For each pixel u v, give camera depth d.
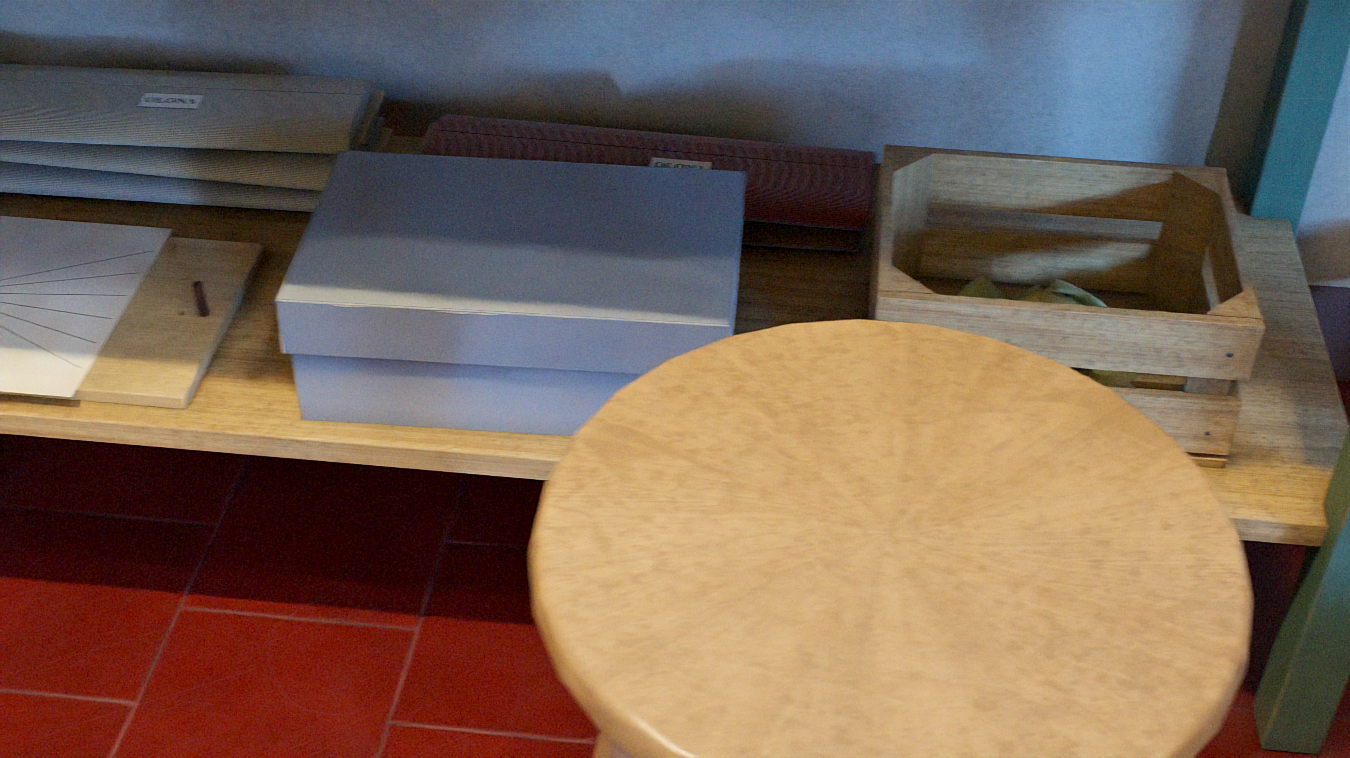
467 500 1.516
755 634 0.707
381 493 1.522
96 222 1.454
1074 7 1.449
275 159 1.435
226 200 1.454
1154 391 1.203
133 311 1.339
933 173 1.324
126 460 1.551
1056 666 0.696
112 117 1.430
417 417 1.249
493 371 1.216
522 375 1.216
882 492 0.776
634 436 0.801
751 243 1.423
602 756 0.958
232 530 1.483
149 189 1.457
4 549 1.462
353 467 1.548
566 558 0.738
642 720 0.671
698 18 1.494
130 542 1.470
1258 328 1.150
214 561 1.454
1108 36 1.462
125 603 1.416
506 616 1.410
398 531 1.485
